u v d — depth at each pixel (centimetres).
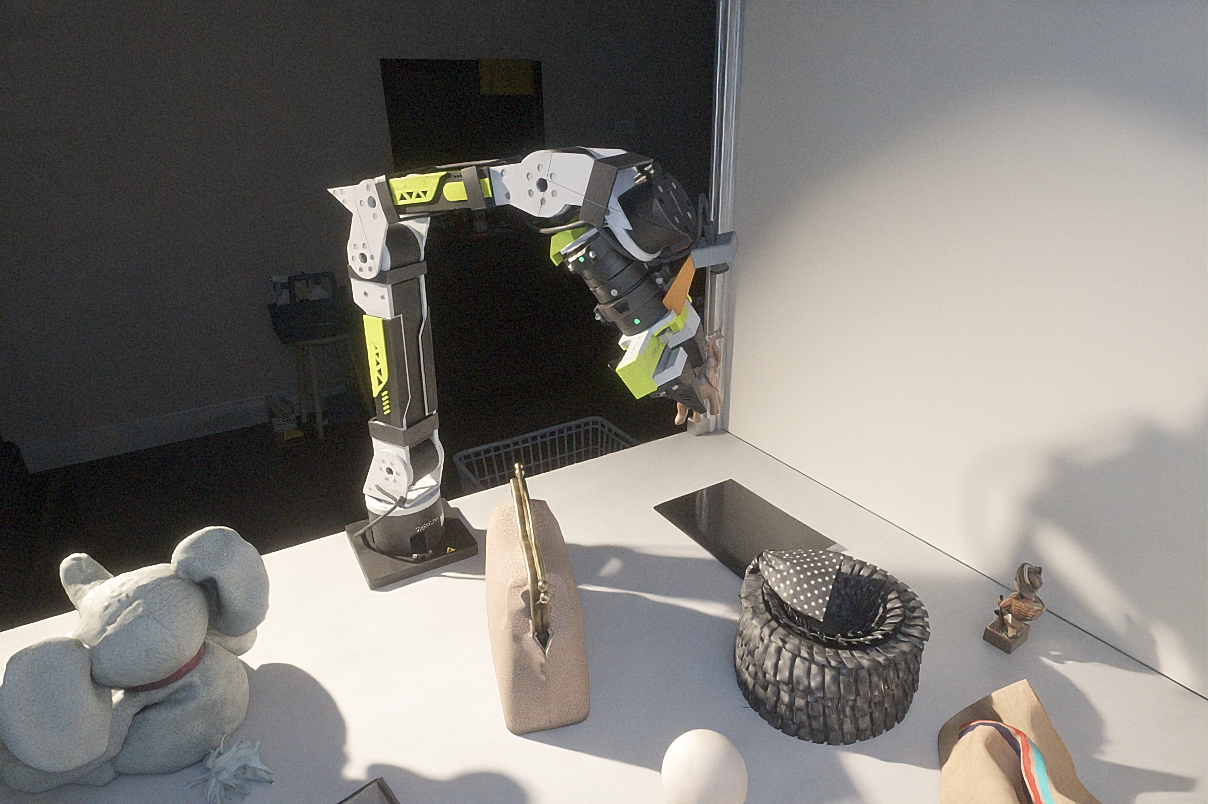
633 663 72.0
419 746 63.1
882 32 80.2
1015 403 76.2
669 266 284.5
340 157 306.5
